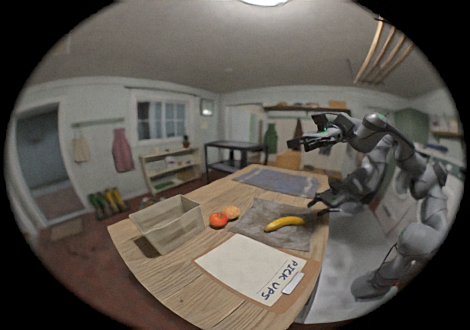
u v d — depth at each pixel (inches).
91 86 32.74
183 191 86.92
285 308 3.50
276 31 21.99
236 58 46.58
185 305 3.97
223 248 13.02
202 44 32.11
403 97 31.37
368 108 55.94
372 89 46.28
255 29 22.17
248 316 3.00
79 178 40.29
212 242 14.17
